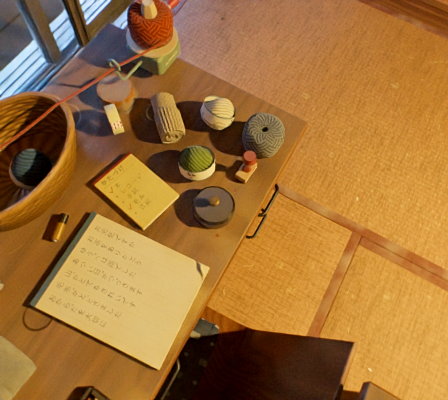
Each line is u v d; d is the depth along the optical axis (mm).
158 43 730
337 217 1113
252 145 728
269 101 1253
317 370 618
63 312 622
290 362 703
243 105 812
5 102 667
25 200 601
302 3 1428
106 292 639
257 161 763
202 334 928
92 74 812
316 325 994
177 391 878
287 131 795
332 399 550
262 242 1069
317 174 1164
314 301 1018
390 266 1070
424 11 1457
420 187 1173
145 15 713
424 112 1280
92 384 595
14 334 614
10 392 570
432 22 1434
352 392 578
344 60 1341
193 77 829
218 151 765
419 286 1055
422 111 1281
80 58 825
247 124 733
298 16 1402
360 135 1228
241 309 997
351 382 951
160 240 688
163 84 817
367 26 1407
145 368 608
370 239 1096
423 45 1391
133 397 592
